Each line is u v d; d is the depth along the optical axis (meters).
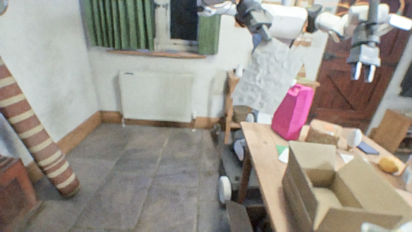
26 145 1.238
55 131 1.817
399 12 0.619
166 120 2.596
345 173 0.636
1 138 1.313
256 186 1.473
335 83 2.390
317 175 0.688
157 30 2.445
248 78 0.814
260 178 0.728
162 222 1.357
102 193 1.549
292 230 0.543
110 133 2.388
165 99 2.369
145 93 2.334
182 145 2.253
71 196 1.501
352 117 2.585
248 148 0.927
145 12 2.001
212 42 2.096
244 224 1.072
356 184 0.585
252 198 1.511
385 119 2.481
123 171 1.801
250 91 0.833
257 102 0.851
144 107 2.417
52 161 1.334
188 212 1.446
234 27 2.107
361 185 0.570
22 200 1.212
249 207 1.222
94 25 2.070
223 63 2.279
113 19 2.003
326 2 1.986
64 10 1.824
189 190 1.641
